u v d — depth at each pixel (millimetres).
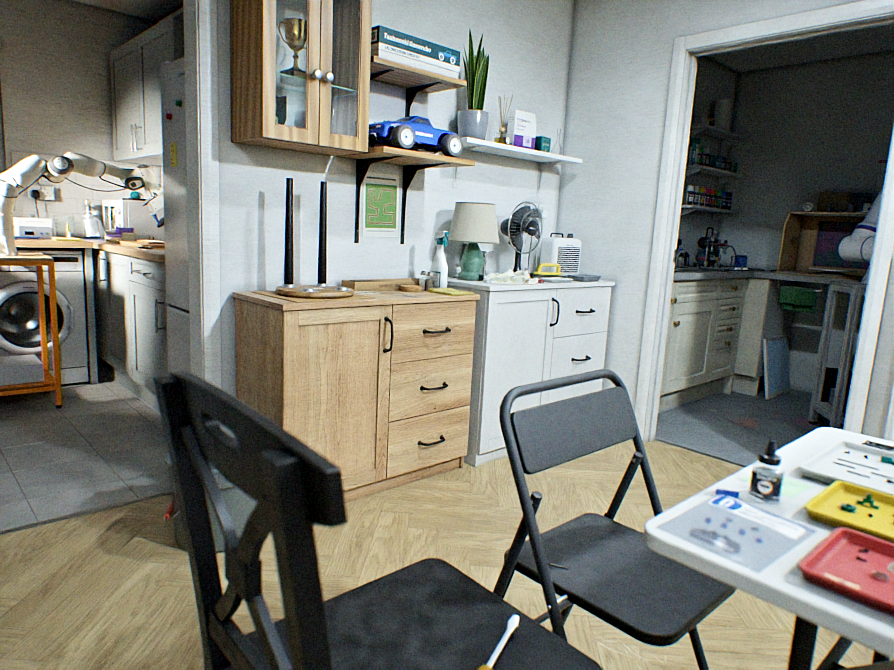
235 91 2242
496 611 1074
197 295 2347
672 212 3187
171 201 2755
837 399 3563
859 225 3711
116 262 3612
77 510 2295
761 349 4463
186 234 2654
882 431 2557
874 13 2459
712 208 4671
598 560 1270
